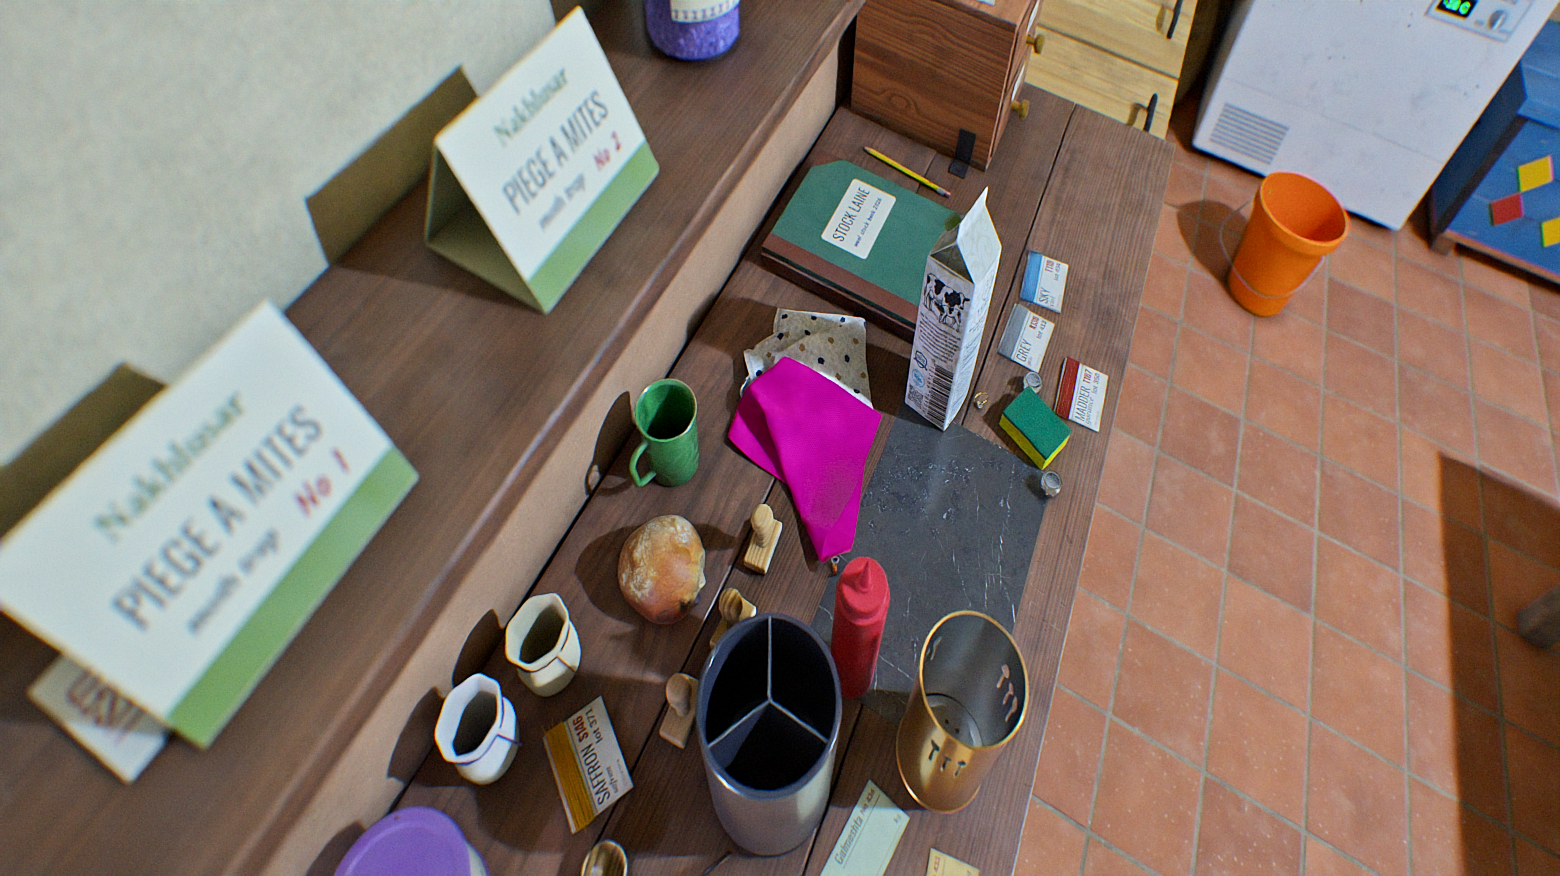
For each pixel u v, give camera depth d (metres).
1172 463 2.001
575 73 0.494
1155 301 2.301
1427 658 1.773
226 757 0.338
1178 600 1.801
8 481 0.363
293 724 0.347
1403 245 2.521
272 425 0.358
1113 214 1.232
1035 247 1.179
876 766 0.771
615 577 0.853
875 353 1.047
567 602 0.834
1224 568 1.855
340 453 0.382
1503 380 2.242
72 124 0.346
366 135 0.488
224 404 0.342
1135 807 1.557
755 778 0.733
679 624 0.831
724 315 1.061
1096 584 1.806
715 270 1.062
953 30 1.139
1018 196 1.237
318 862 0.655
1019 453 0.980
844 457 0.951
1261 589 1.833
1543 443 2.131
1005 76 1.144
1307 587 1.844
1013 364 1.055
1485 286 2.448
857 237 1.118
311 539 0.371
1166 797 1.571
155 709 0.324
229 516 0.344
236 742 0.341
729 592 0.781
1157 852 1.517
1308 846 1.543
